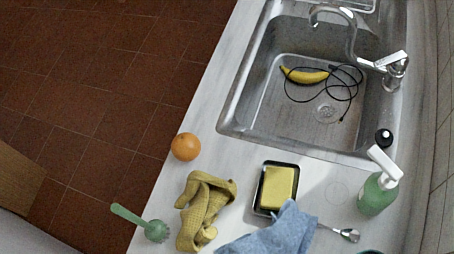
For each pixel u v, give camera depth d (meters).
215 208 0.733
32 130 2.139
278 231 0.664
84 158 1.959
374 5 0.933
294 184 0.762
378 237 0.670
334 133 0.988
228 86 0.919
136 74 2.186
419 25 0.908
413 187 0.703
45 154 2.026
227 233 0.738
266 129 1.034
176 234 0.756
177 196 0.799
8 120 2.231
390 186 0.567
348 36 0.736
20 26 2.747
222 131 0.857
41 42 2.559
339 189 0.738
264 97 1.087
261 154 0.812
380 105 0.811
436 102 0.724
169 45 2.253
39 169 1.892
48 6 2.790
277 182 0.736
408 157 0.738
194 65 2.133
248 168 0.802
